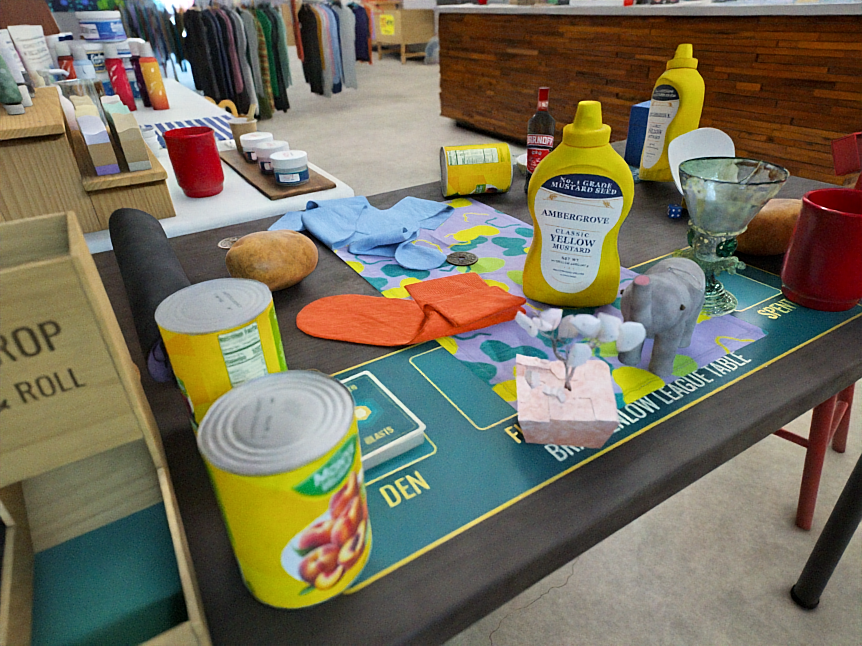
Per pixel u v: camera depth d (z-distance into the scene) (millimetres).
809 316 526
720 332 506
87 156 855
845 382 466
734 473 1319
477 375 462
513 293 585
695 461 376
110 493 349
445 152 824
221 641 281
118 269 673
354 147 4245
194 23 4651
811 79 2314
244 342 361
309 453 251
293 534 263
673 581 1089
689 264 451
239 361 364
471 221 770
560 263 531
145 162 776
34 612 294
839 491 1267
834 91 2258
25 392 283
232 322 355
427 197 871
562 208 504
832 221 490
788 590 1069
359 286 613
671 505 1244
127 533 333
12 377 277
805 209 512
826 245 500
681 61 791
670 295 398
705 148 809
